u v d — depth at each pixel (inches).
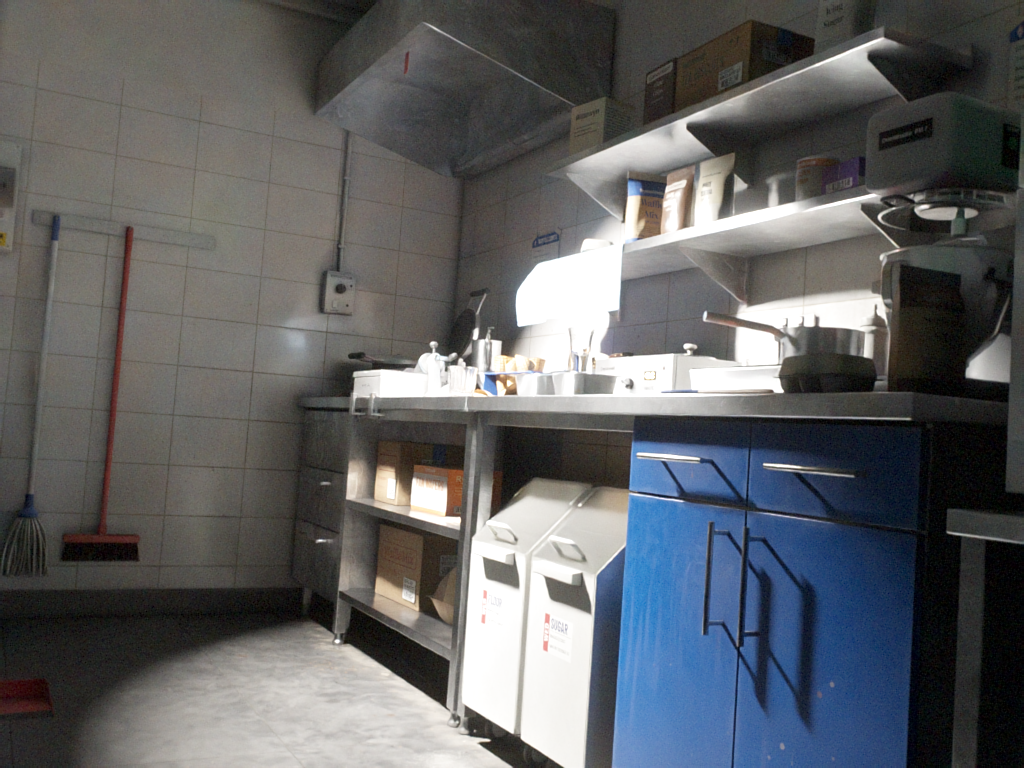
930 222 75.91
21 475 148.28
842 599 61.27
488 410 103.59
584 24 138.15
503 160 166.55
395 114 174.71
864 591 59.82
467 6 129.69
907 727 56.27
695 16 124.80
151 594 156.09
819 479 63.83
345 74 153.99
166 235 158.28
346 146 173.15
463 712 105.05
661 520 78.09
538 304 130.80
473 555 104.26
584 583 85.04
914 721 56.46
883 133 70.81
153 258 157.73
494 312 167.44
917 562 56.85
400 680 126.12
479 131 176.90
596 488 96.89
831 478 62.94
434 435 153.45
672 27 129.01
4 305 147.69
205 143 161.89
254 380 164.81
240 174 164.44
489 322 168.78
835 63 88.02
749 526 69.19
